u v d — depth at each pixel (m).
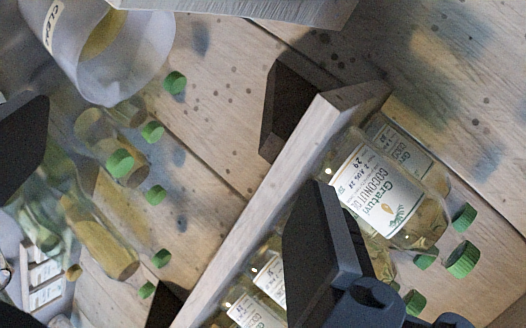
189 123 0.621
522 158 0.390
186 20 0.570
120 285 0.879
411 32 0.419
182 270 0.733
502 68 0.376
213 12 0.175
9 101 0.075
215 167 0.619
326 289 0.071
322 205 0.088
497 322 0.435
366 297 0.062
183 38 0.582
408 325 0.066
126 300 0.887
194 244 0.693
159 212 0.718
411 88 0.439
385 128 0.392
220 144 0.601
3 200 0.075
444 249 0.471
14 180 0.079
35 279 0.773
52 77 0.506
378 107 0.433
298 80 0.483
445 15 0.392
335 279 0.070
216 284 0.373
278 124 0.349
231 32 0.538
